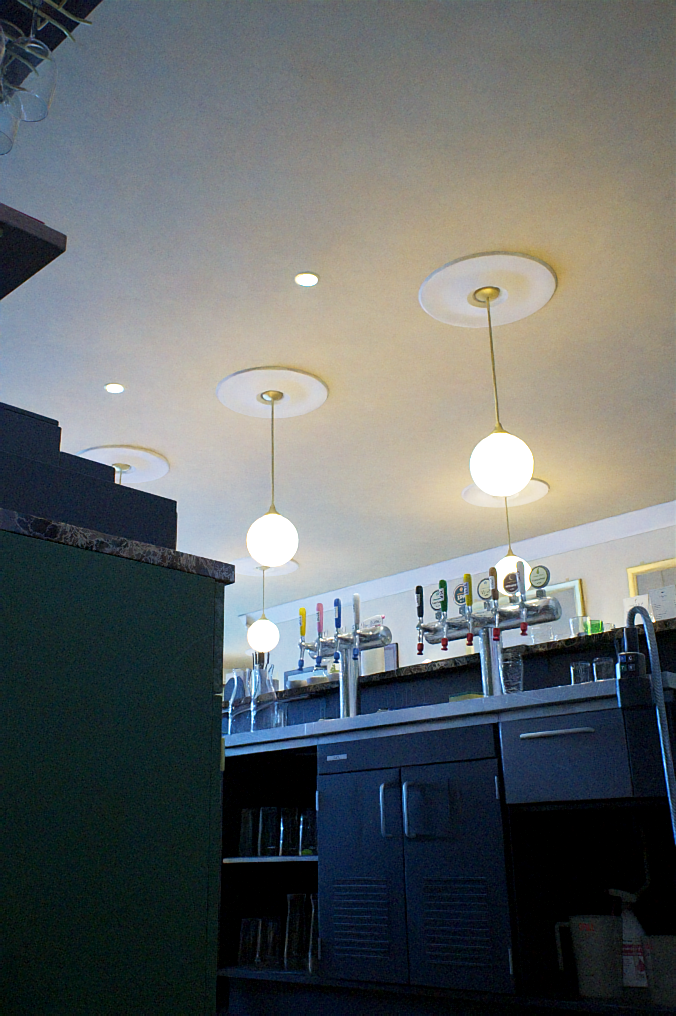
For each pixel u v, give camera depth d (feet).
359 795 10.220
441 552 26.119
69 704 4.012
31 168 11.289
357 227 12.462
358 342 15.259
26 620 3.965
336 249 12.903
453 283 13.679
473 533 24.612
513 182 11.705
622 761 8.308
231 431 18.349
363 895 9.868
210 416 17.703
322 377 16.351
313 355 15.623
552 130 10.886
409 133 10.869
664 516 22.881
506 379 16.582
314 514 22.953
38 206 11.939
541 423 18.333
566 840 9.586
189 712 4.444
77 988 3.745
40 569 4.070
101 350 15.323
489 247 12.945
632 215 12.378
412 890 9.487
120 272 13.302
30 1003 3.602
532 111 10.600
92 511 4.608
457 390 16.933
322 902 10.235
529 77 10.139
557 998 8.387
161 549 4.560
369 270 13.384
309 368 16.038
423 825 9.571
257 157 11.181
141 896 4.037
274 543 15.543
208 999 4.156
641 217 12.423
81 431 18.201
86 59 9.786
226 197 11.842
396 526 23.942
